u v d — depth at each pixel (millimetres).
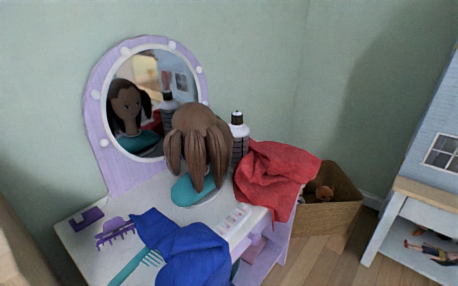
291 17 1119
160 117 670
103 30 525
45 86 479
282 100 1344
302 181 668
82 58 512
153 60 594
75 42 493
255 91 1093
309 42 1283
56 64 480
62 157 548
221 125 534
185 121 494
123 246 510
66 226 559
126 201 630
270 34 1032
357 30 1117
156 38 581
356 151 1357
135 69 566
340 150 1419
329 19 1175
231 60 891
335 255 1154
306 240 1231
